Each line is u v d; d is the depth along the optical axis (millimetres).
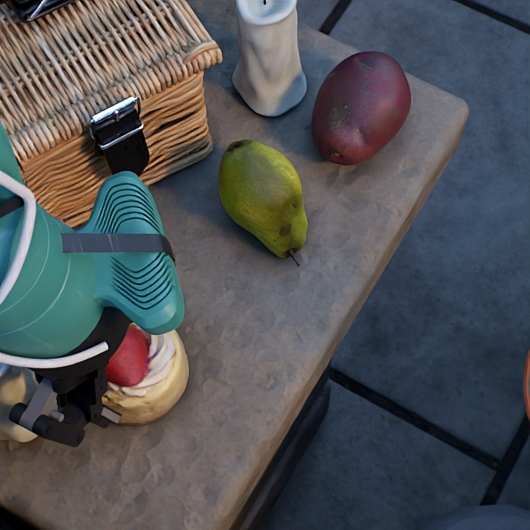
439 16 1859
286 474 1462
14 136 706
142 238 558
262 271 809
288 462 1419
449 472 1531
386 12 1865
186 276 808
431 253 1673
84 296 549
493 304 1637
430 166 848
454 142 876
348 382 1594
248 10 771
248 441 755
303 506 1514
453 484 1524
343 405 1573
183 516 734
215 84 879
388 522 1503
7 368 662
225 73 884
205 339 787
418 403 1574
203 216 829
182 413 764
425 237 1685
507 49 1829
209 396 769
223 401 767
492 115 1776
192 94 764
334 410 1571
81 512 736
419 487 1523
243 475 748
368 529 1500
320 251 816
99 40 734
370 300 1642
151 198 582
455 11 1863
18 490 743
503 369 1594
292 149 853
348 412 1569
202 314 795
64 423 647
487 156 1744
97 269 562
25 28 742
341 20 1861
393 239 831
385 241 822
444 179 1727
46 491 743
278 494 1488
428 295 1644
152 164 815
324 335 789
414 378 1589
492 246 1677
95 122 697
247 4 773
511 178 1727
